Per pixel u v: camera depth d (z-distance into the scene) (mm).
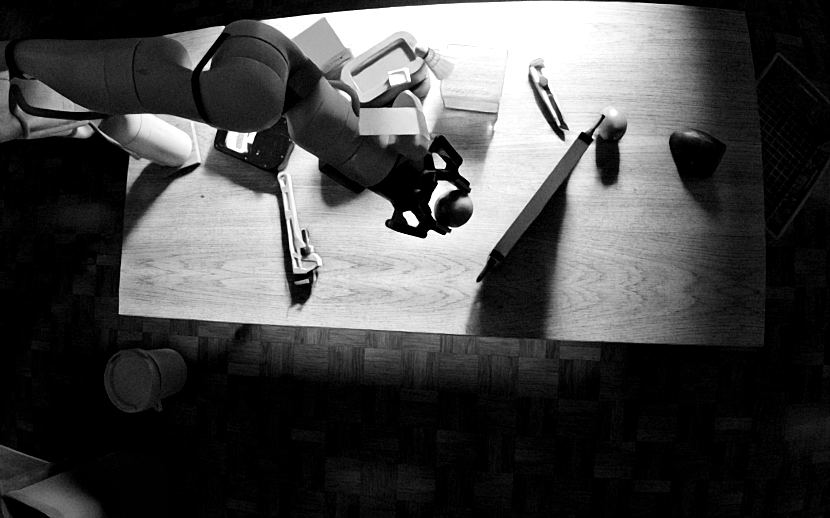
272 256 957
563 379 1571
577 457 1551
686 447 1489
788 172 1461
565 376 1570
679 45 834
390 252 915
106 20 1974
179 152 952
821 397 1408
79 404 1905
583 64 866
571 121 866
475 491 1605
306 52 886
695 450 1483
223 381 1784
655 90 840
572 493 1548
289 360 1740
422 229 572
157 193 1012
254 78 336
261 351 1761
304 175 952
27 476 1511
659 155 836
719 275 809
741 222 805
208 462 1783
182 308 988
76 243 1938
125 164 1907
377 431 1673
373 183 478
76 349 1917
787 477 1416
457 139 901
